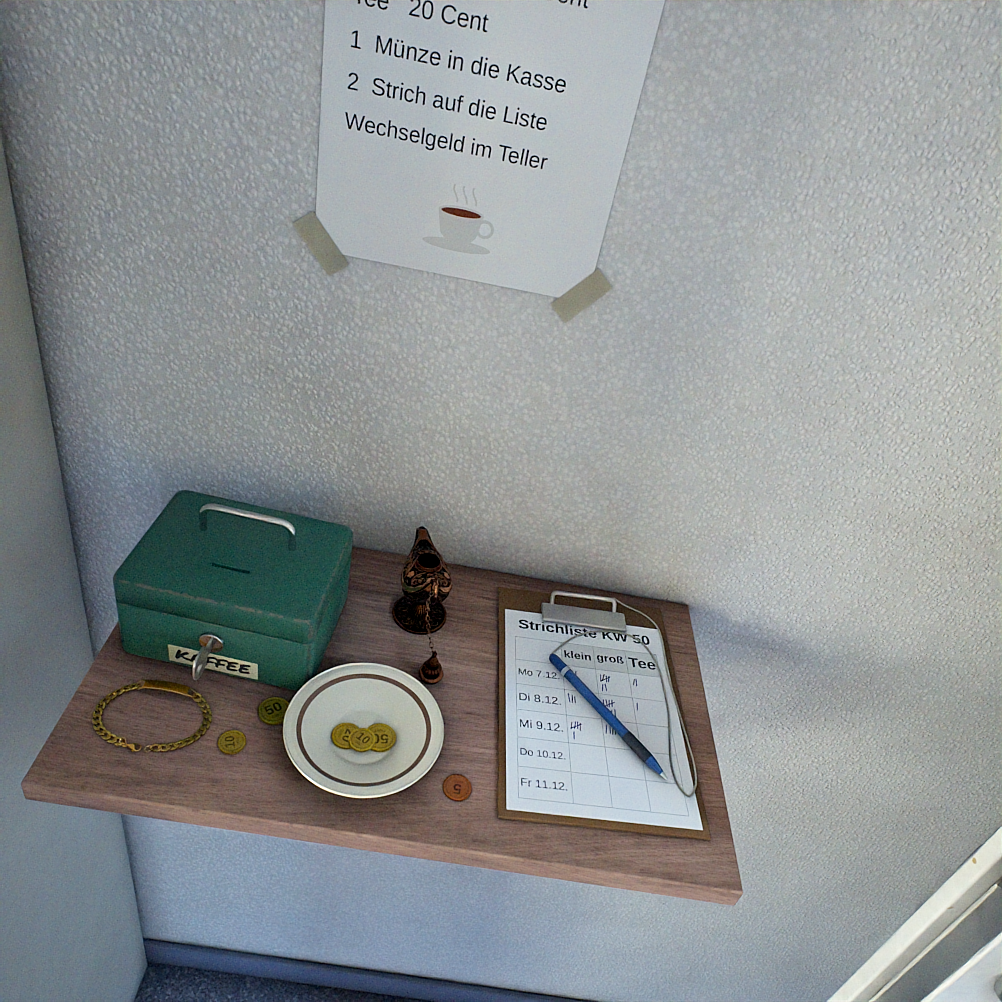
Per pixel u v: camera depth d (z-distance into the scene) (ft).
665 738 2.148
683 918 3.808
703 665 2.785
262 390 2.232
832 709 2.884
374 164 1.857
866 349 2.066
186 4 1.690
